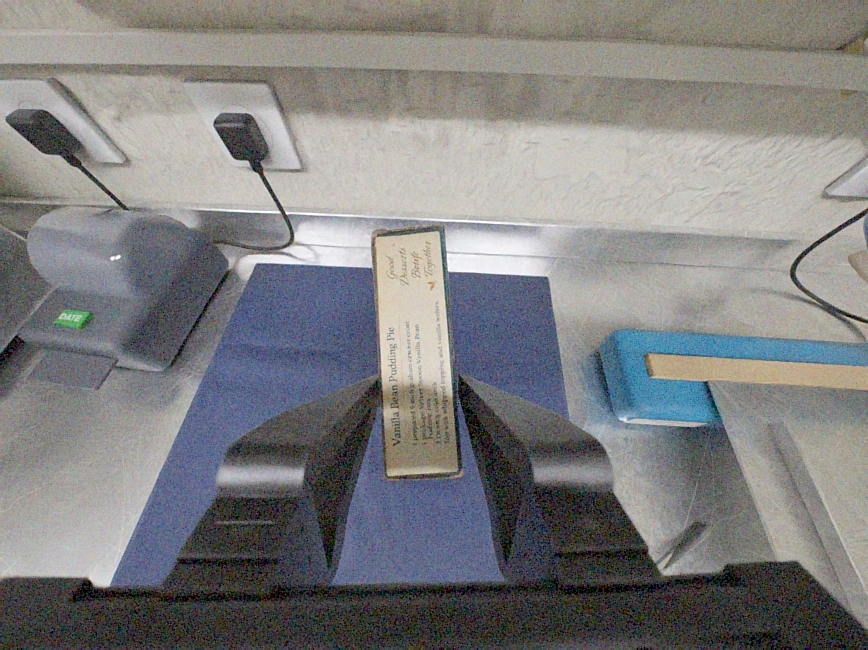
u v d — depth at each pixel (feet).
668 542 0.849
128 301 0.972
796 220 1.173
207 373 1.100
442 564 0.822
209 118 0.950
